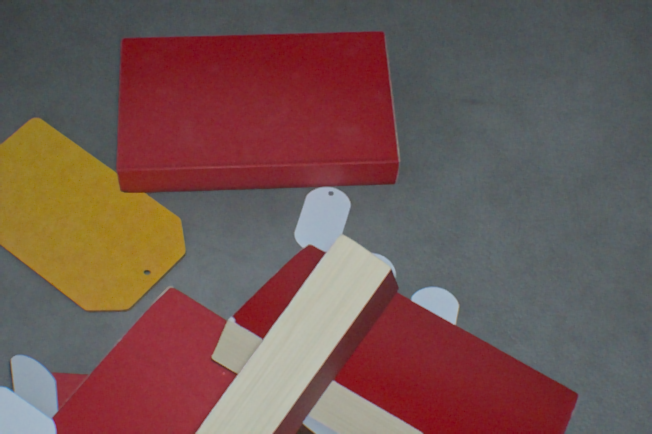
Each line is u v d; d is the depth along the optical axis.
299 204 0.815
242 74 0.837
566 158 0.838
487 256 0.795
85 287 0.776
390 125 0.818
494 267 0.791
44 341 0.758
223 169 0.797
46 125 0.843
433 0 0.913
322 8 0.907
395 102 0.862
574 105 0.862
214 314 0.704
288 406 0.524
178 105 0.822
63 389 0.713
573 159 0.838
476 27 0.900
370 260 0.530
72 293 0.773
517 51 0.888
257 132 0.812
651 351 0.761
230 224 0.806
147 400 0.667
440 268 0.790
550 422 0.673
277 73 0.839
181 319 0.699
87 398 0.662
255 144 0.806
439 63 0.881
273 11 0.905
